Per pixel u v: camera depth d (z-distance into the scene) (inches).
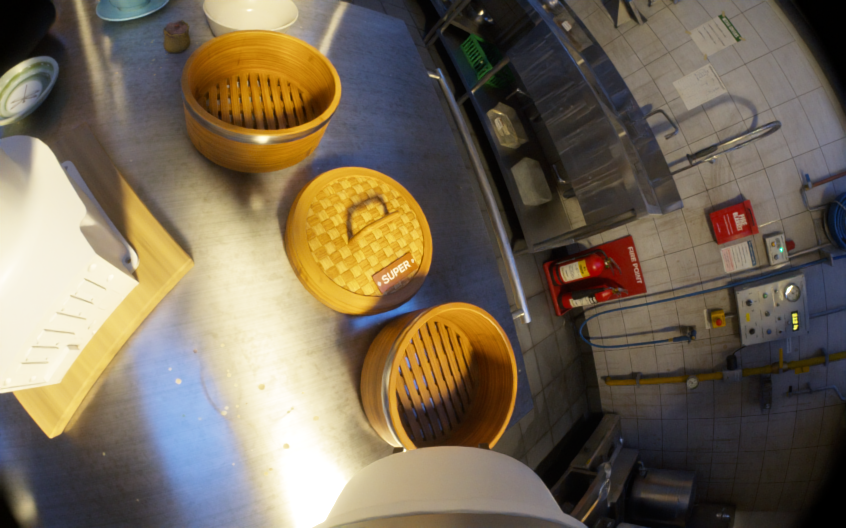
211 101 8.28
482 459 2.94
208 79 8.02
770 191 30.88
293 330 9.01
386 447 9.69
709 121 38.84
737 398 39.93
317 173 10.78
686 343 52.32
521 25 67.77
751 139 30.27
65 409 3.77
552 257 79.86
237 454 6.93
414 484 2.46
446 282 13.13
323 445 8.51
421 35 74.63
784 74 19.74
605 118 40.28
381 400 8.07
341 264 9.24
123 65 6.38
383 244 10.24
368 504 2.25
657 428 58.54
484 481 2.45
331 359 9.49
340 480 8.43
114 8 5.47
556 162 75.65
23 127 3.65
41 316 2.62
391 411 7.61
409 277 10.69
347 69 12.96
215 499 6.04
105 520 3.63
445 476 2.56
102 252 4.18
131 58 6.59
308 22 12.27
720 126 37.02
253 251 8.82
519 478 2.60
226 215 8.50
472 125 73.77
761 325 33.55
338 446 8.77
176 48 7.61
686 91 40.87
